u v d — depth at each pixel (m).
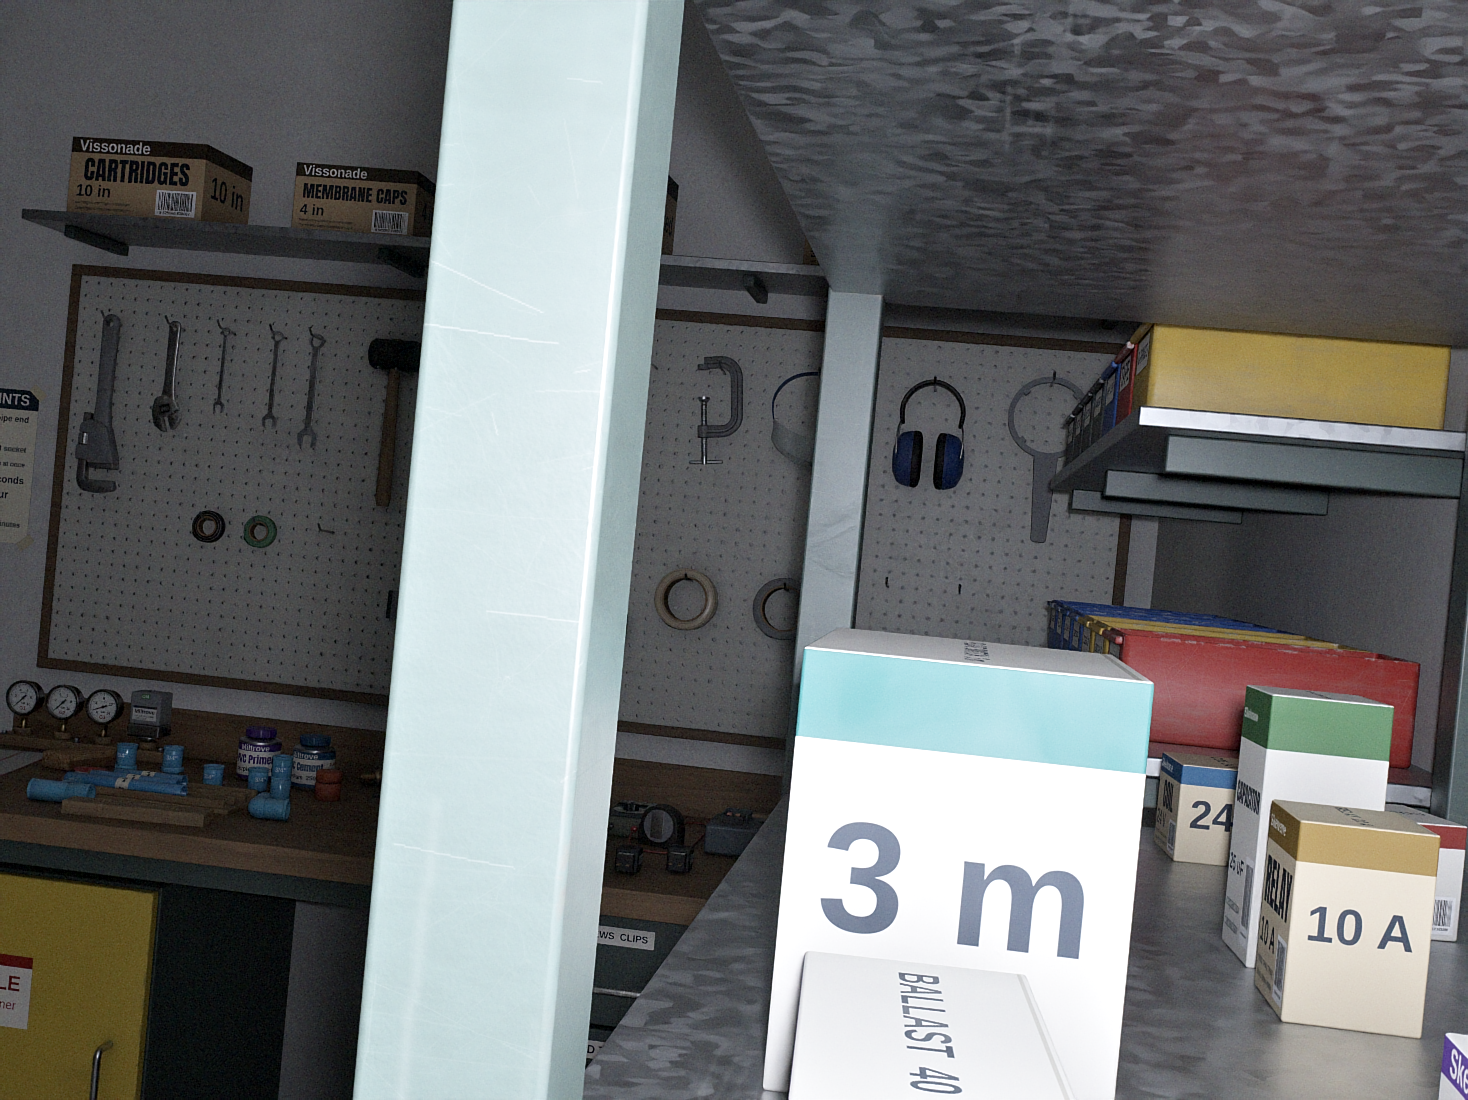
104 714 3.100
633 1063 0.498
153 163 2.959
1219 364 1.182
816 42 0.527
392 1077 0.291
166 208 2.955
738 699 3.014
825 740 0.482
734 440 3.016
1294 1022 0.613
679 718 3.029
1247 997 0.645
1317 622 1.583
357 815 2.740
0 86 3.230
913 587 2.973
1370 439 1.076
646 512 3.037
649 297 0.312
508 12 0.289
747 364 3.013
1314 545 1.629
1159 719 1.187
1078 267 0.881
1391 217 0.696
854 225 0.823
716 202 3.043
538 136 0.288
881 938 0.479
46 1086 2.537
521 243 0.288
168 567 3.159
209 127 3.173
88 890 2.529
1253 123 0.573
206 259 3.173
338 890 2.475
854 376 1.045
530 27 0.288
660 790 3.033
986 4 0.475
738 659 3.014
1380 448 1.094
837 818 0.481
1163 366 1.187
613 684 0.312
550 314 0.288
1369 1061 0.573
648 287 0.310
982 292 0.994
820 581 1.048
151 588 3.164
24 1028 2.542
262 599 3.134
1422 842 0.607
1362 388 1.169
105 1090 2.524
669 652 3.031
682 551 3.028
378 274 3.128
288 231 2.901
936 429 2.968
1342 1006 0.610
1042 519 2.900
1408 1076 0.559
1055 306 1.022
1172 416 1.093
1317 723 0.692
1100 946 0.471
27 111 3.222
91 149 2.979
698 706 3.024
